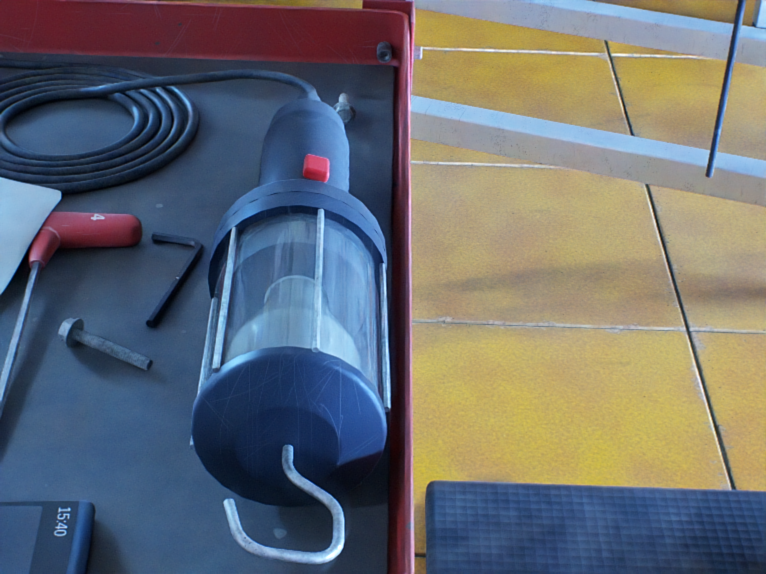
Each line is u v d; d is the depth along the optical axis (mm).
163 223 726
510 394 1348
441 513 1166
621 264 1545
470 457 1270
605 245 1576
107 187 754
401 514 550
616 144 1486
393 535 546
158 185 758
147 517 546
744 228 1616
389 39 888
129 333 646
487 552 1130
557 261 1546
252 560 529
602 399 1346
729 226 1619
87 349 635
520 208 1638
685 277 1527
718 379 1378
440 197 1653
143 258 698
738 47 1739
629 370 1386
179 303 667
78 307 661
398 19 878
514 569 1115
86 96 834
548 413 1326
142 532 539
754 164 1459
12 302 663
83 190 747
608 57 2000
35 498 553
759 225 1623
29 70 869
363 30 885
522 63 1967
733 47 1331
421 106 1546
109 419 594
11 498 553
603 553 1133
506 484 1198
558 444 1289
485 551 1131
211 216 733
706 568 1123
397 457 583
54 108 828
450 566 1116
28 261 692
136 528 541
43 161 764
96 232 694
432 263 1535
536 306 1472
